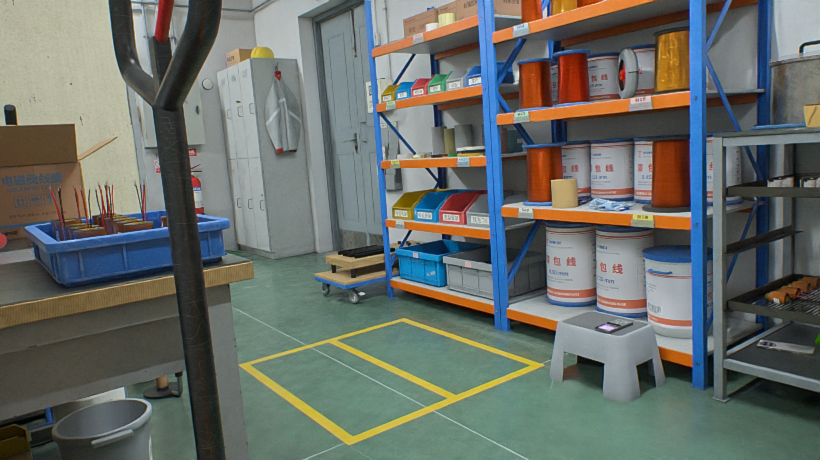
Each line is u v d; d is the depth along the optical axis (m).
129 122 2.827
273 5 5.606
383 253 3.789
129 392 2.468
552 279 2.853
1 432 1.672
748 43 2.289
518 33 2.553
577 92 2.460
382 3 4.186
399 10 4.038
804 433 1.763
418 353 2.669
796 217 2.237
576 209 2.472
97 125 2.749
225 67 5.877
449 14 3.033
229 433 0.941
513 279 3.042
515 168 3.366
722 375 1.983
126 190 2.839
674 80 2.108
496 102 2.730
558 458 1.720
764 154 2.288
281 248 5.400
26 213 1.463
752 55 2.283
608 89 2.616
